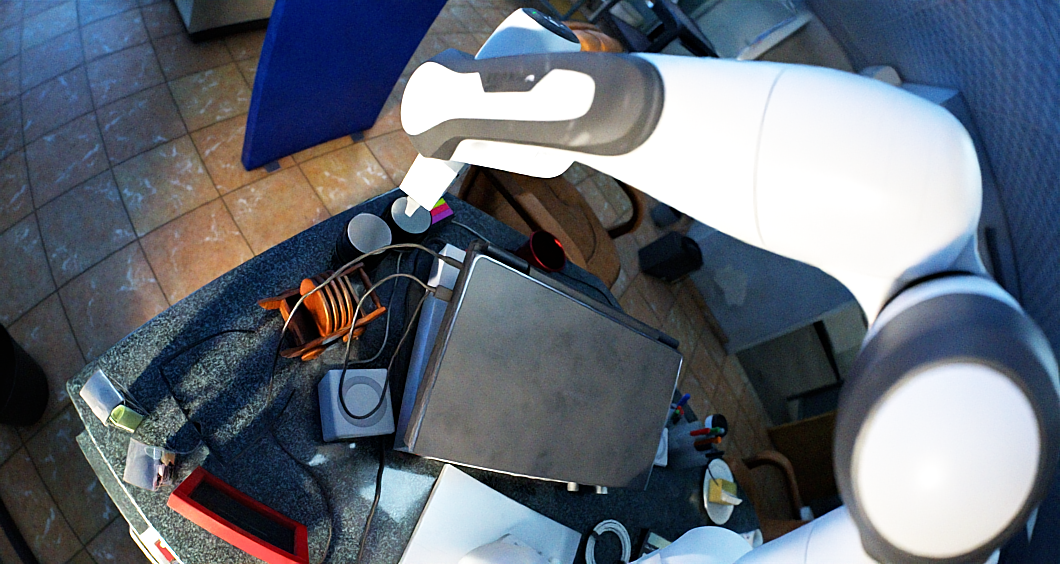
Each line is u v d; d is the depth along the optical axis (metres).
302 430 0.482
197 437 0.390
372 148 1.622
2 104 0.514
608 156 0.209
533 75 0.222
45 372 0.601
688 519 0.879
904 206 0.116
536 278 0.524
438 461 0.585
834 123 0.131
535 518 0.629
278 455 0.449
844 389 0.125
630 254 2.534
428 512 0.531
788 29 3.070
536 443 0.520
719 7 3.904
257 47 1.400
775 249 0.195
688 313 2.741
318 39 0.927
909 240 0.120
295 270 0.554
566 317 0.547
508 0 3.105
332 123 1.395
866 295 0.155
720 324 2.846
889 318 0.115
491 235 0.825
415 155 1.756
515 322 0.506
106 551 0.563
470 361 0.474
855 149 0.126
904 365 0.090
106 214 0.847
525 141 0.238
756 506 1.637
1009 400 0.056
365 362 0.566
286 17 0.762
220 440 0.408
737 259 2.536
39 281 0.639
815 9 3.249
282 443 0.459
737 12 3.818
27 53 0.580
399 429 0.543
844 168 0.131
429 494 0.555
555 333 0.537
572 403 0.551
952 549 0.065
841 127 0.129
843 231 0.144
